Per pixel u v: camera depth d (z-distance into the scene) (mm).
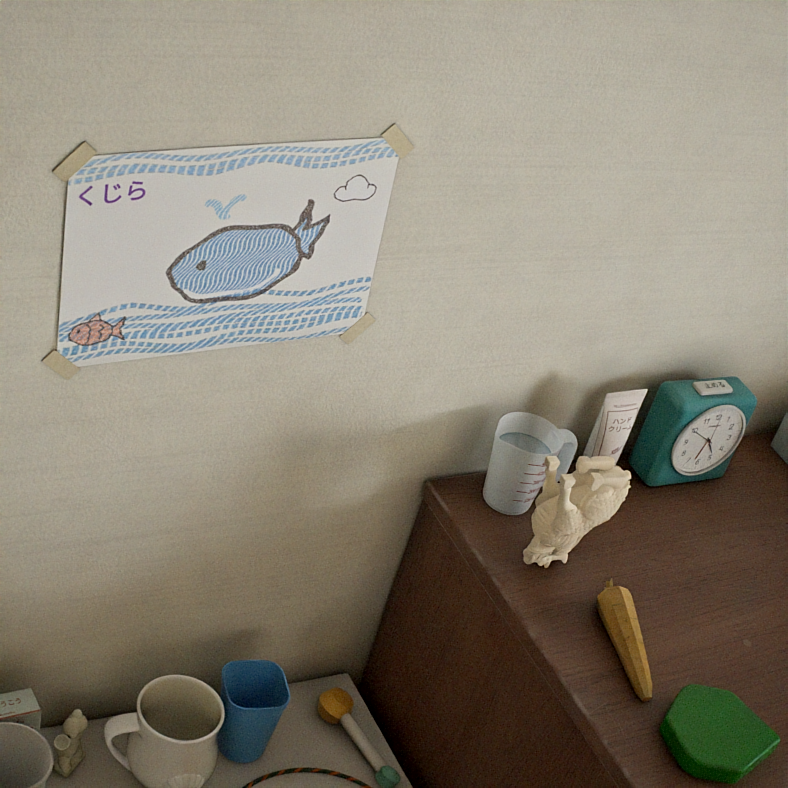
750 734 1115
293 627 1398
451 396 1280
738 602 1288
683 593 1281
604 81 1117
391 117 1047
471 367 1267
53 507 1148
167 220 1015
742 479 1459
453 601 1312
